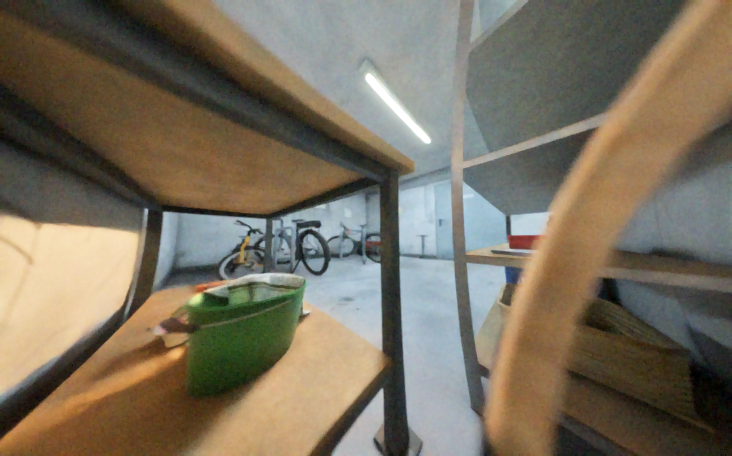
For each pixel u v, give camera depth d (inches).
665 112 4.24
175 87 7.54
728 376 20.03
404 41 51.32
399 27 48.90
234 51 7.50
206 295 16.15
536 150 16.55
